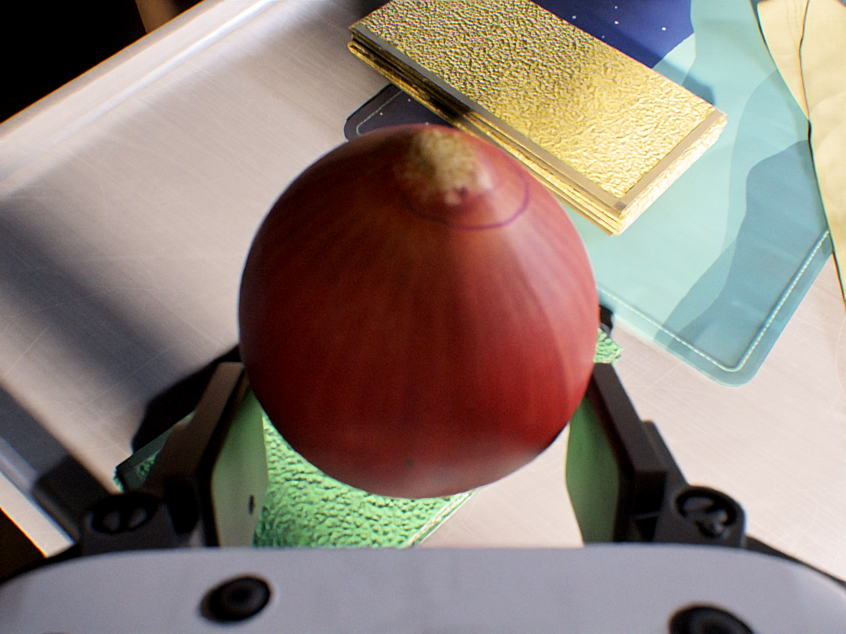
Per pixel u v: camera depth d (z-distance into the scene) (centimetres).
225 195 33.1
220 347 29.1
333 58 38.2
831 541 26.3
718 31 40.5
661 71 38.5
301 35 39.0
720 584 7.7
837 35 39.1
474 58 35.8
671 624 7.2
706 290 31.4
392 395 11.3
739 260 32.3
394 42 36.1
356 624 7.1
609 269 31.7
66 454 26.5
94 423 27.2
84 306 29.8
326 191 11.6
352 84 37.2
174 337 29.2
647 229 33.0
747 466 27.6
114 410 27.5
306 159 34.5
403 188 10.7
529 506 26.4
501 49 36.2
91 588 7.6
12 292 29.9
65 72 156.7
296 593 7.5
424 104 36.2
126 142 34.5
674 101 34.9
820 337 30.8
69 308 29.7
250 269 12.7
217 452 12.0
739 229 33.2
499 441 12.1
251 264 12.7
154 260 31.1
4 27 163.0
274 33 39.0
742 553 8.1
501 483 26.8
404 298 11.0
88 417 27.3
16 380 27.9
